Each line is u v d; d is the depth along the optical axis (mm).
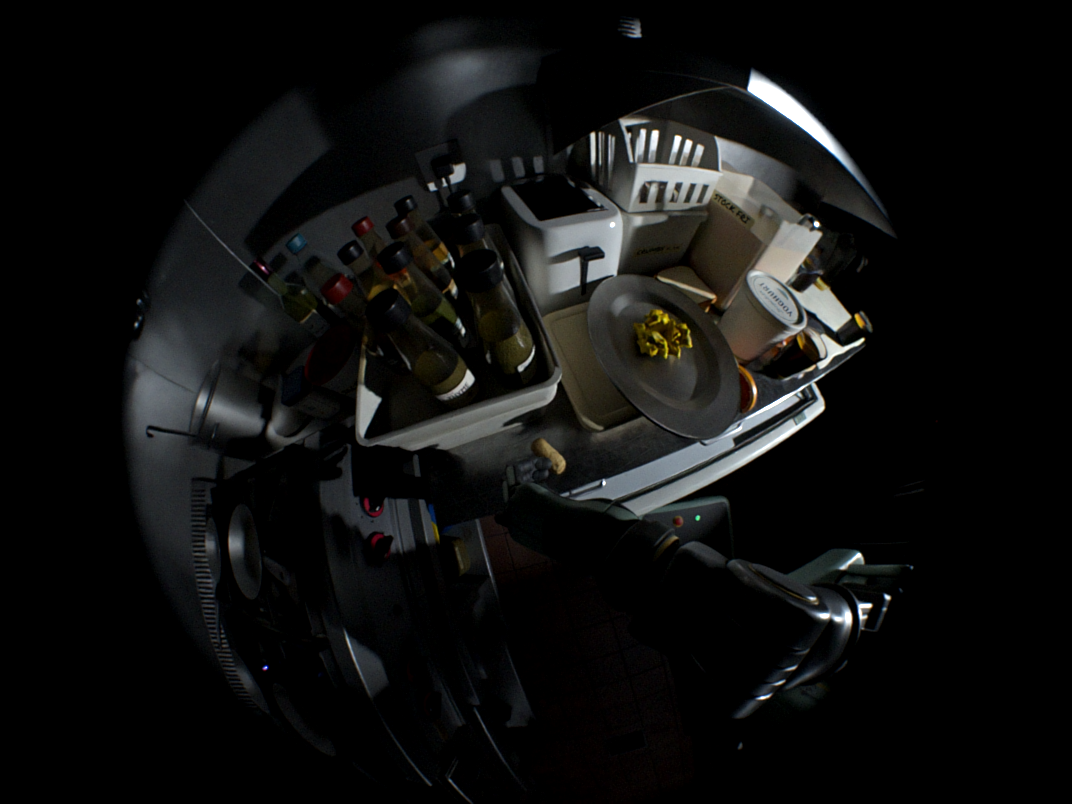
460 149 270
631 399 254
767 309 233
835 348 322
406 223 190
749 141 224
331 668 207
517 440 358
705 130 237
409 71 106
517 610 999
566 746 618
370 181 267
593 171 335
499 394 269
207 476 385
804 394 506
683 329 258
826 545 601
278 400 447
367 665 243
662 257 403
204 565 233
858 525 484
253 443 426
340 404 428
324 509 334
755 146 230
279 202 201
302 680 198
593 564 137
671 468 491
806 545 816
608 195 320
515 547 1115
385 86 117
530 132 269
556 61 118
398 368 274
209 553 243
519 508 172
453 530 1057
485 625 797
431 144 249
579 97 158
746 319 279
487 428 322
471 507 332
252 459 432
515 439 359
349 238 348
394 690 258
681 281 384
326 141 158
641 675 775
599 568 126
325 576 284
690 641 76
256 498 312
